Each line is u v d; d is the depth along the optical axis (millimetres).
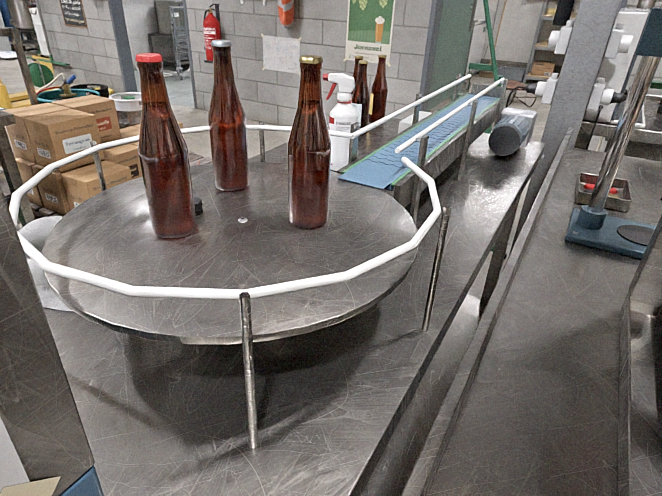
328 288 533
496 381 589
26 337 303
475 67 2195
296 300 511
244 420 523
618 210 1061
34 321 305
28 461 332
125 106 3346
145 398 546
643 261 677
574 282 796
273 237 635
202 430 510
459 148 1131
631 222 975
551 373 605
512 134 1295
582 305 738
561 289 776
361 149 1399
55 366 329
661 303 678
